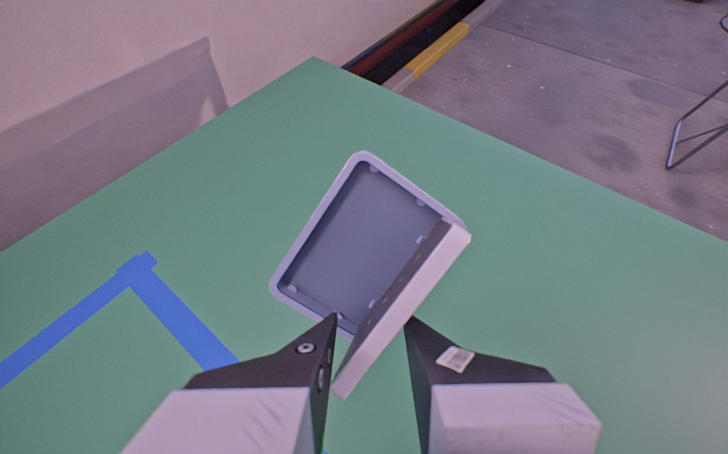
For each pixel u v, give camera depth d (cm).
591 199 41.2
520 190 42.1
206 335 31.1
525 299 33.3
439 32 569.2
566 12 275.0
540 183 42.9
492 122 187.1
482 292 33.8
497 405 6.5
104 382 28.7
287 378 7.7
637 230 38.4
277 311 32.6
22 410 27.4
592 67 222.8
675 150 173.2
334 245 15.9
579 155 170.8
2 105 54.0
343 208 15.4
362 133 48.8
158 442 5.8
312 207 40.4
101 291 33.8
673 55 232.5
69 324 31.7
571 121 187.7
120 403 27.8
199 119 92.3
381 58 199.7
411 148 46.9
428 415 7.6
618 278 34.7
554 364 29.6
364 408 27.6
